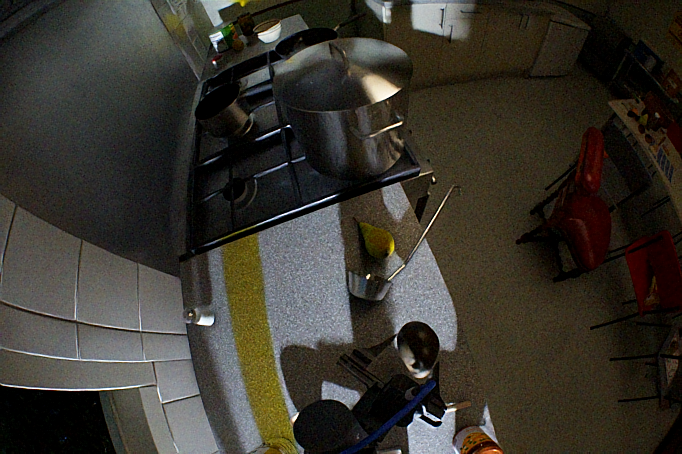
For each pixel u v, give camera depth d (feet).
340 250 1.699
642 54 2.934
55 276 0.613
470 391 1.206
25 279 0.408
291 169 1.990
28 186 0.489
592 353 3.029
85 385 0.550
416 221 1.702
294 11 4.638
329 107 1.194
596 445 1.919
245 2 3.965
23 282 0.391
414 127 5.797
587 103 5.611
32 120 0.465
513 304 3.903
